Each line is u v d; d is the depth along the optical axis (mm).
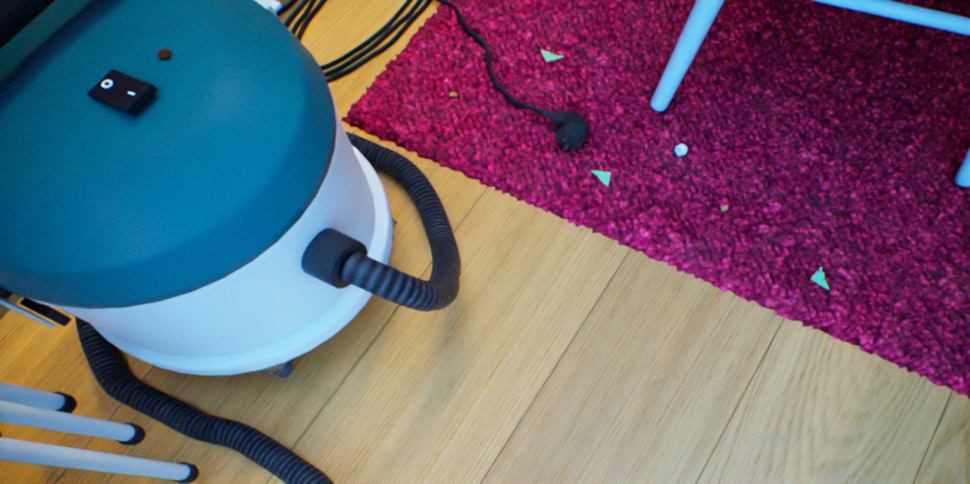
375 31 983
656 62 938
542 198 869
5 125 482
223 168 501
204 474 762
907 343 793
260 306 616
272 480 759
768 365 802
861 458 763
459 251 857
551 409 785
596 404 787
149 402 758
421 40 956
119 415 787
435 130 906
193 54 505
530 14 972
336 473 761
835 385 793
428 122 903
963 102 913
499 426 779
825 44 948
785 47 949
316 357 810
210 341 643
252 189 514
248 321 629
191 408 765
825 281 819
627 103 919
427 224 836
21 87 492
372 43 975
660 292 836
